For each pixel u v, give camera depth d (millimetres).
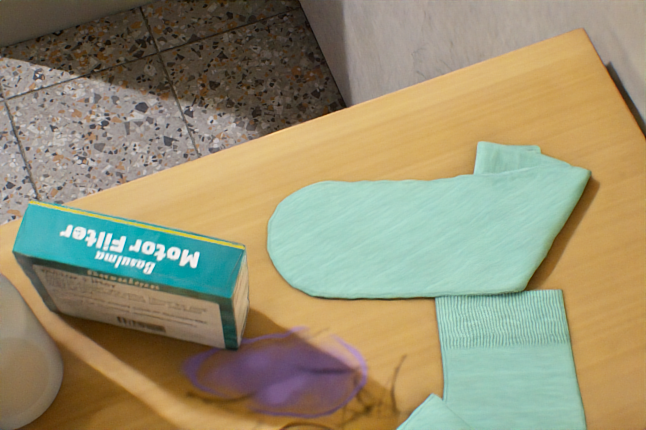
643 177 794
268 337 739
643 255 771
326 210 773
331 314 747
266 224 770
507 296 754
